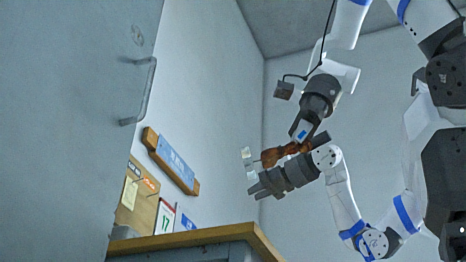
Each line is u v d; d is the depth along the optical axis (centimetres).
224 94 246.2
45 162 53.3
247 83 287.2
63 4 61.6
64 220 54.4
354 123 274.8
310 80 116.3
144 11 81.4
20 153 50.3
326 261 234.0
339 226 132.7
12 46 52.2
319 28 310.3
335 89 113.8
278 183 137.8
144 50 78.8
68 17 62.0
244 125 267.3
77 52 62.3
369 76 290.6
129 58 73.9
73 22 62.7
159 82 181.9
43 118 54.3
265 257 72.8
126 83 71.7
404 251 222.9
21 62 52.9
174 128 186.4
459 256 107.3
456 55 98.5
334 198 132.9
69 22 62.0
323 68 118.3
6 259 46.5
